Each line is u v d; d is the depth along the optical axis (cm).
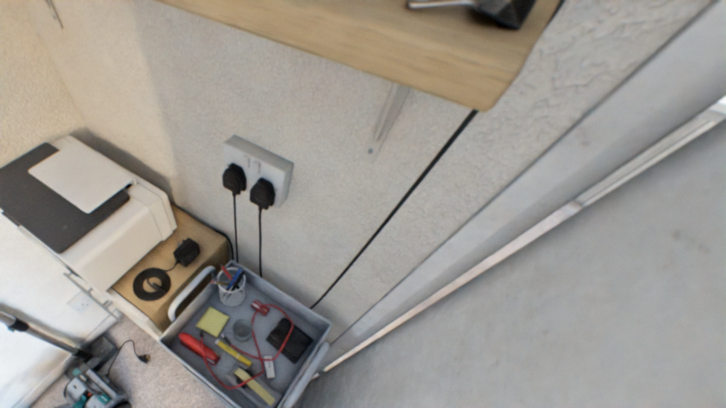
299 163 46.1
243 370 69.5
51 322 115.9
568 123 24.9
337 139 39.1
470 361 33.8
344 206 46.9
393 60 12.6
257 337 75.7
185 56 44.4
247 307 79.9
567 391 21.8
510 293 32.4
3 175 67.2
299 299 82.0
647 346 18.3
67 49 62.0
